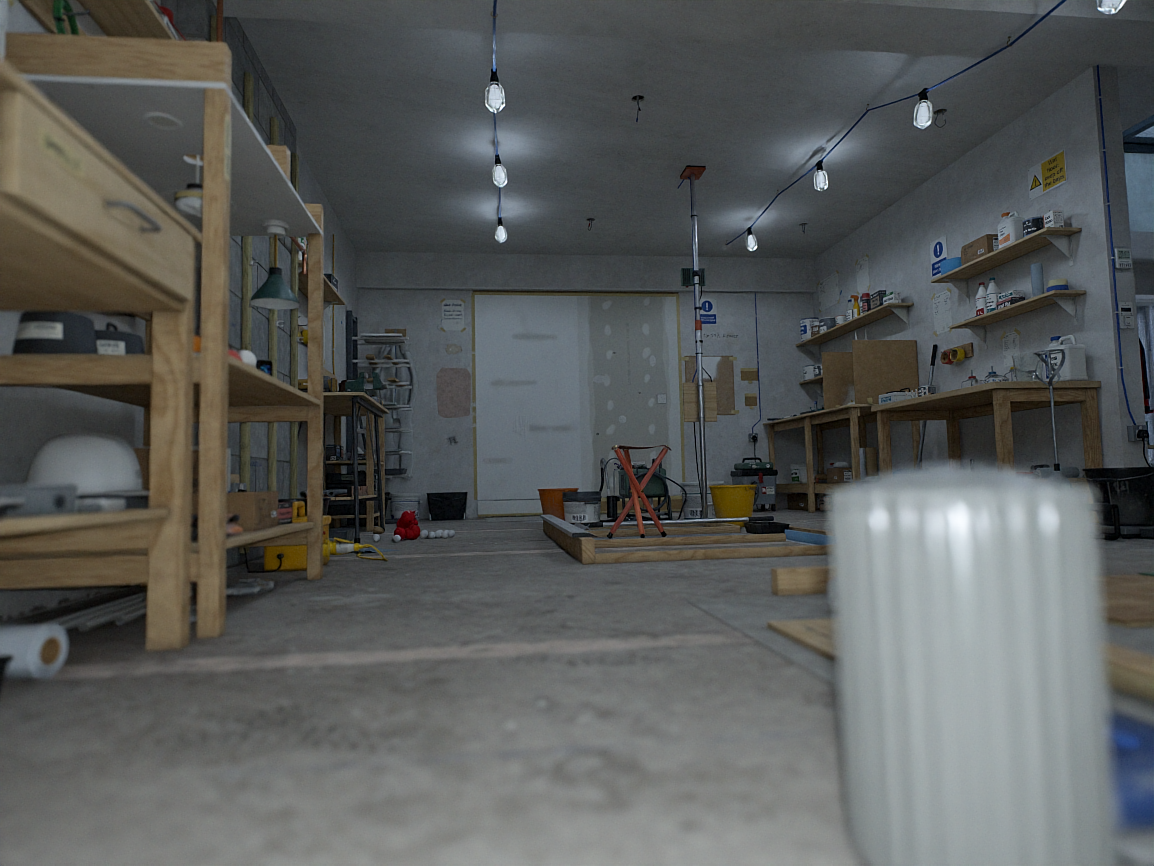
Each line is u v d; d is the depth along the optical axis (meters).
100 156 1.166
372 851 0.636
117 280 1.289
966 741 0.494
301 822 0.694
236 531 1.900
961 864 0.493
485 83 4.121
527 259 7.194
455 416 7.066
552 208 6.020
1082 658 0.496
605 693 1.093
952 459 5.248
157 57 1.658
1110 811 0.514
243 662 1.347
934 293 5.562
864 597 0.551
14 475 1.887
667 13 3.034
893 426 6.153
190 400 1.541
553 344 7.240
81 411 2.204
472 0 2.923
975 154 5.079
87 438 1.756
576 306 7.299
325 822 0.693
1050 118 4.404
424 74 4.016
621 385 7.296
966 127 4.785
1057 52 3.385
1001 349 4.851
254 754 0.876
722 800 0.720
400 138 4.747
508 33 3.669
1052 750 0.487
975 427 5.121
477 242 6.819
